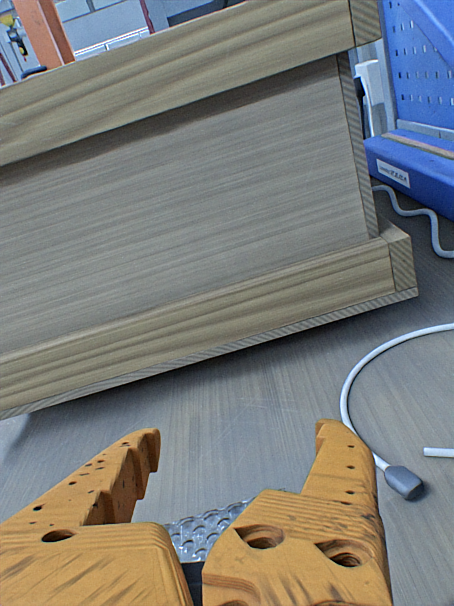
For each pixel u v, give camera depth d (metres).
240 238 0.375
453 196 0.531
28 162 0.339
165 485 0.335
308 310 0.386
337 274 0.374
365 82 1.044
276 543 0.057
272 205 0.365
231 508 0.300
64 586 0.050
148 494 0.332
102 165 0.344
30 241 0.364
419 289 0.464
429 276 0.480
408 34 0.775
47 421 0.455
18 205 0.352
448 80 0.692
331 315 0.389
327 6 0.295
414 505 0.265
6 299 0.383
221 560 0.053
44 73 0.300
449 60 0.497
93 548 0.056
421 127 0.819
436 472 0.279
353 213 0.372
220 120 0.336
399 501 0.270
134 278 0.383
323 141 0.347
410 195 0.662
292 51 0.305
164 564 0.053
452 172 0.547
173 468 0.348
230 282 0.390
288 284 0.375
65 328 0.397
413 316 0.426
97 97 0.308
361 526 0.059
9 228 0.358
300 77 0.328
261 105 0.334
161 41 0.297
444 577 0.227
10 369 0.390
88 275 0.379
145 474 0.120
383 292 0.384
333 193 0.364
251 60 0.305
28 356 0.386
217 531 0.288
